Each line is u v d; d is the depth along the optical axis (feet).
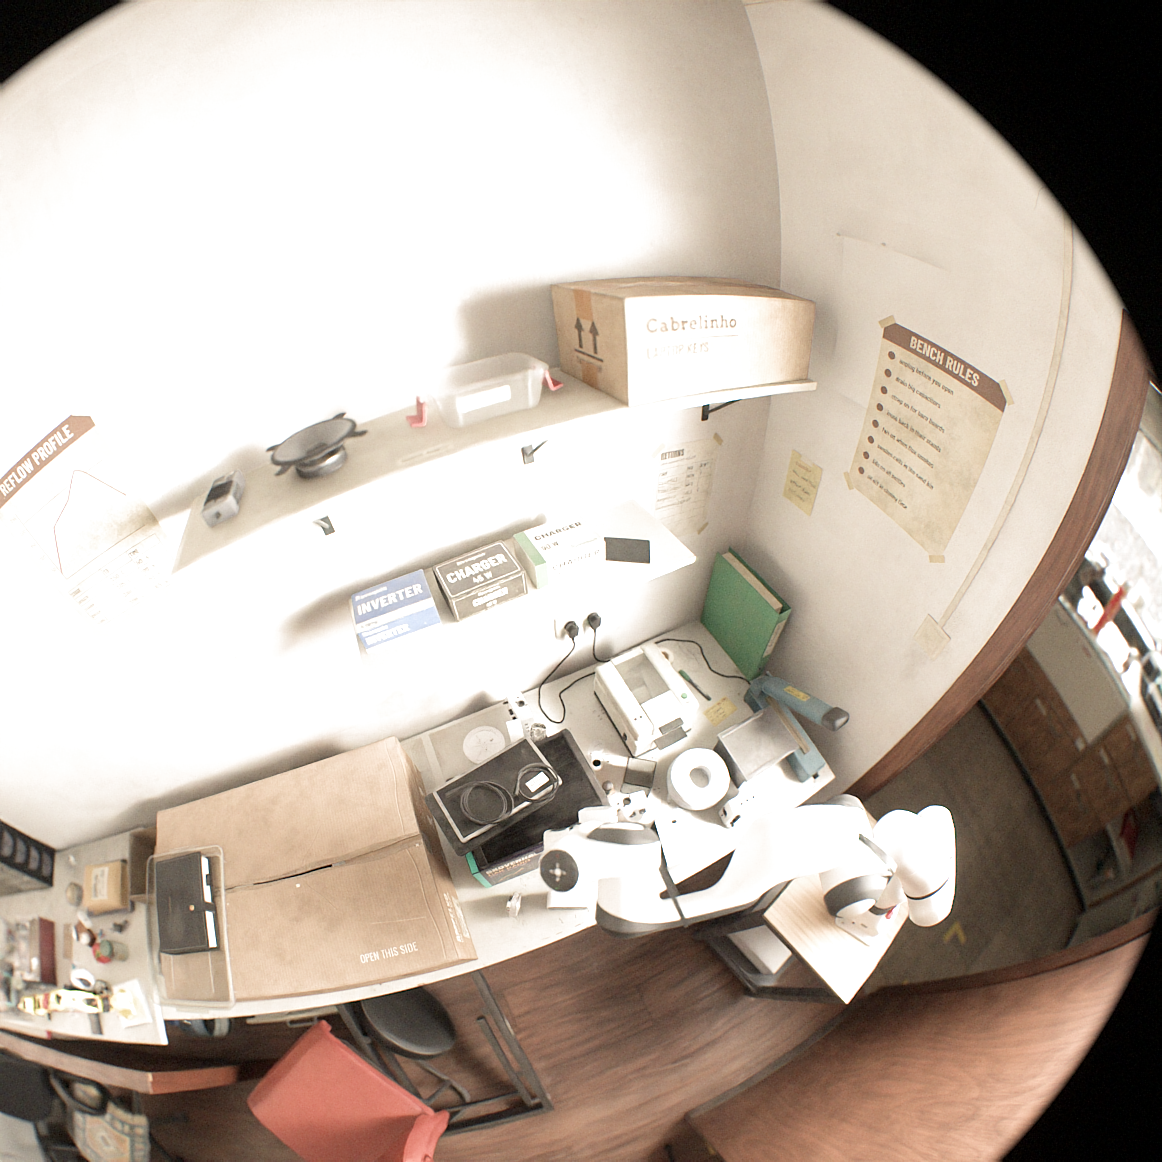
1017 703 3.876
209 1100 3.670
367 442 2.130
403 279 1.807
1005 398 0.964
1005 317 0.668
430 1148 2.136
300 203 1.330
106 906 3.488
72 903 3.553
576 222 1.737
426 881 2.948
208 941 2.629
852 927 2.374
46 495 1.773
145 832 3.879
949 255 0.769
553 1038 4.196
